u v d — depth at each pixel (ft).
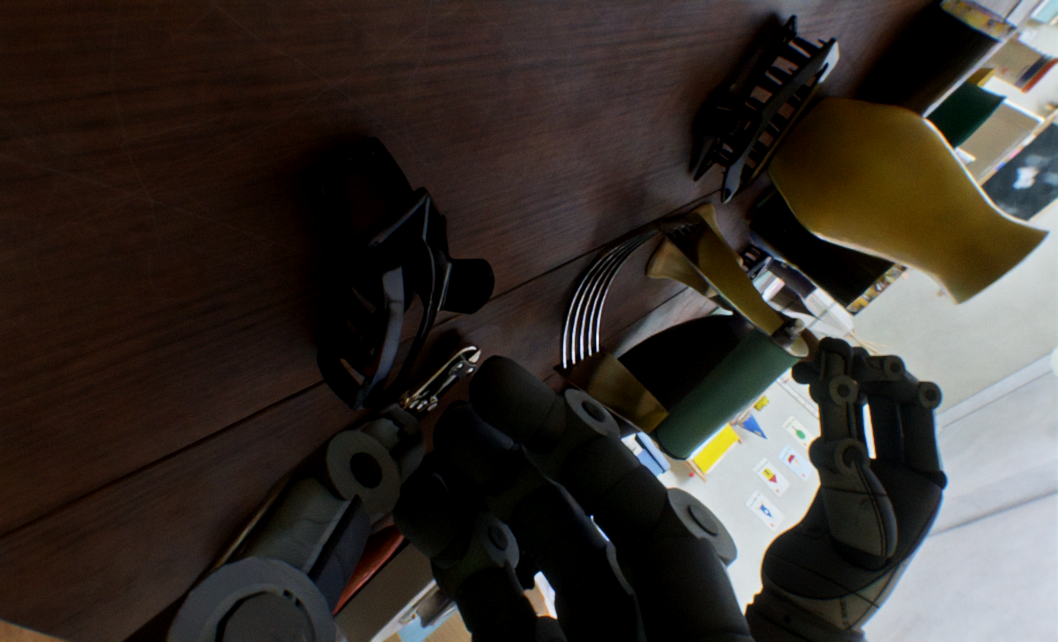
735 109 0.942
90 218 0.387
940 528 11.709
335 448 0.306
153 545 0.767
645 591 0.275
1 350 0.414
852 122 1.295
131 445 0.586
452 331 0.924
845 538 0.901
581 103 0.694
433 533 0.373
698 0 0.705
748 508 13.621
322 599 0.231
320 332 0.670
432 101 0.523
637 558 0.305
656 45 0.714
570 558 0.348
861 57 1.389
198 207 0.437
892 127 1.247
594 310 1.405
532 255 0.920
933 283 15.689
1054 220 13.155
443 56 0.493
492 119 0.601
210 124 0.396
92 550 0.678
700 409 1.055
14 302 0.394
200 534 0.837
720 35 0.811
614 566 0.339
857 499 0.887
